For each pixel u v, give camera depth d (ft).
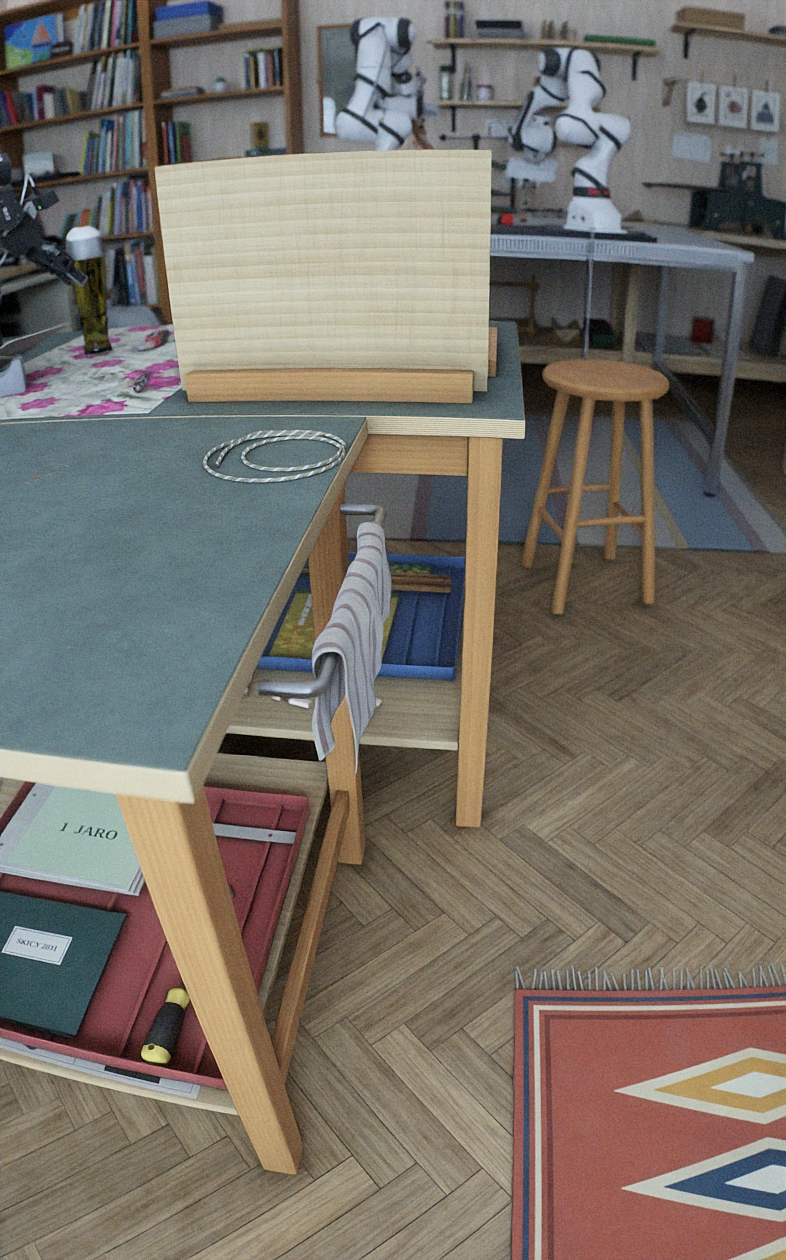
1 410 3.571
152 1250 2.459
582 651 6.109
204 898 1.753
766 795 4.661
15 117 11.936
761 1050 3.163
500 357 4.118
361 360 3.377
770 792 4.681
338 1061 3.271
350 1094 3.126
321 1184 2.757
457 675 4.752
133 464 2.783
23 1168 2.700
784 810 4.536
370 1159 2.858
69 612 1.878
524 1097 3.075
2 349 3.789
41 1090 3.041
